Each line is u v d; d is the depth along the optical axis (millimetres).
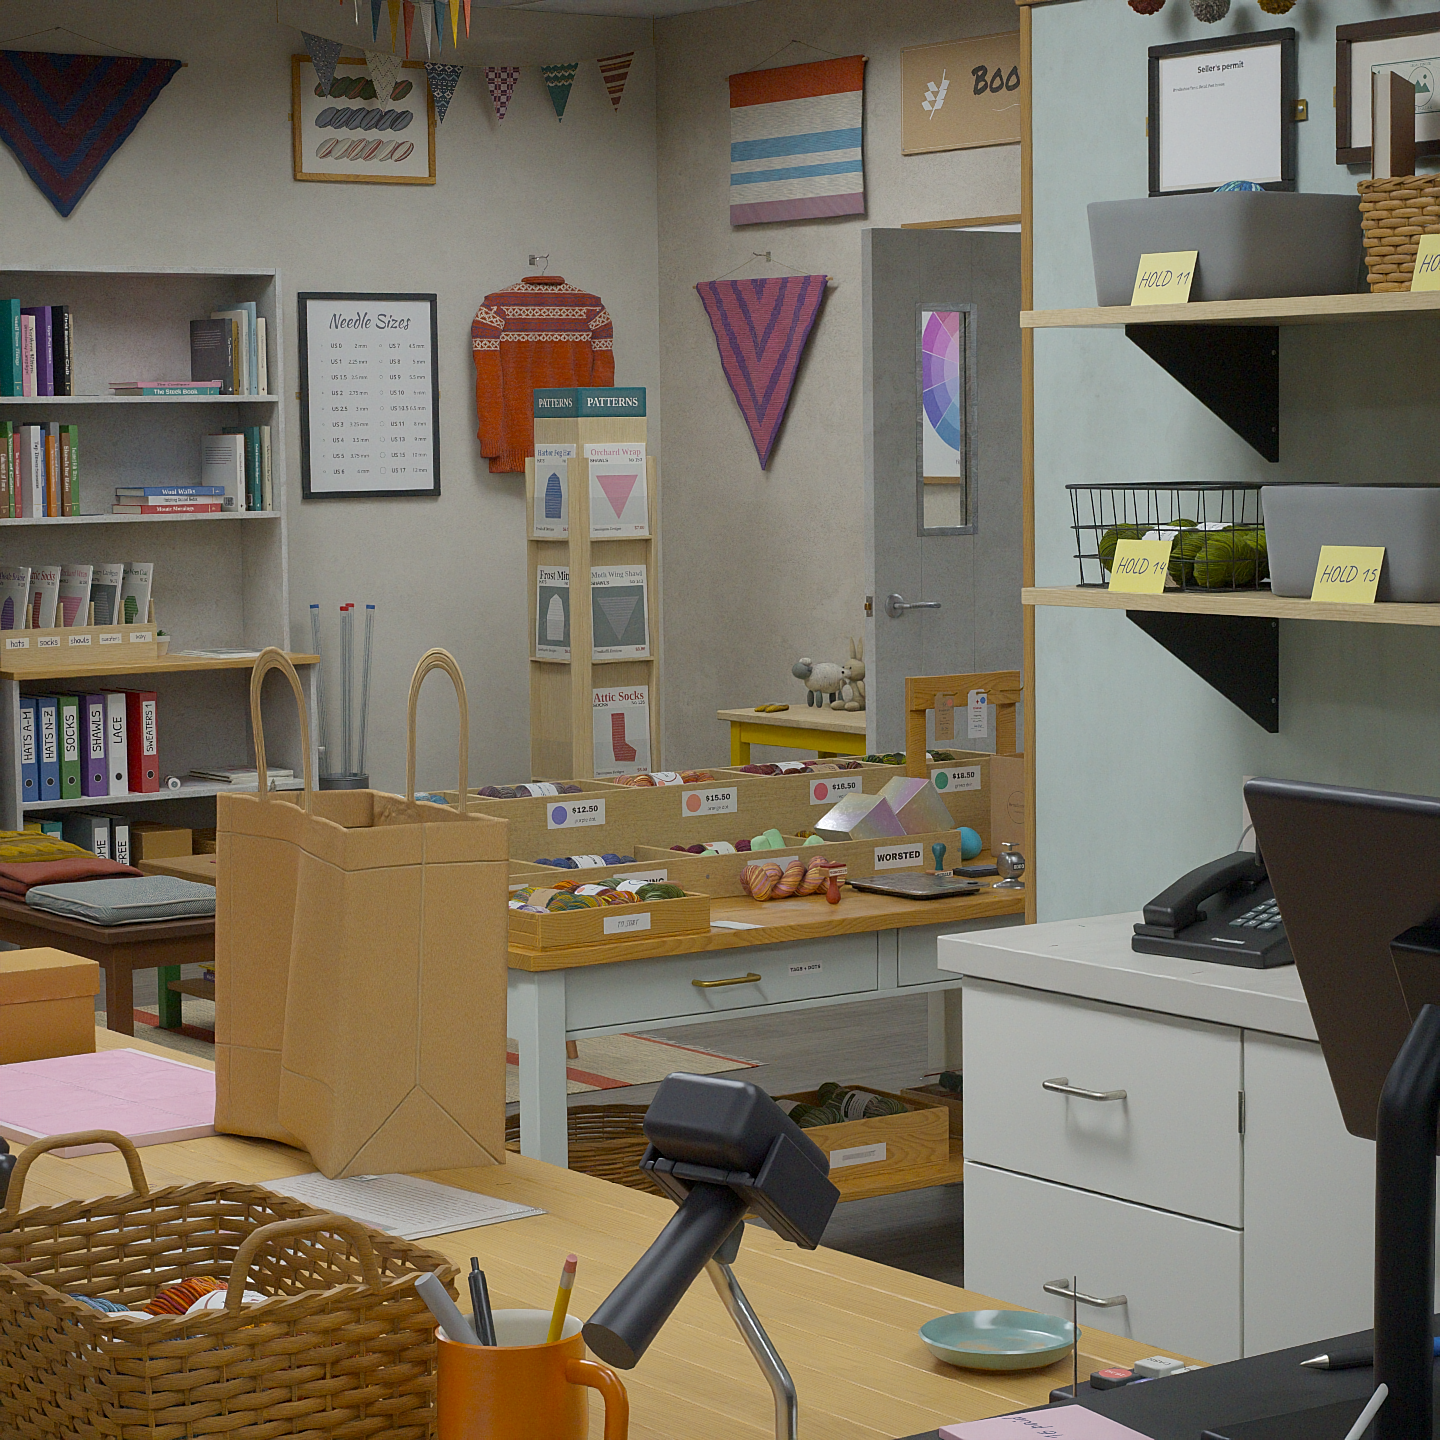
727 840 6252
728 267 11263
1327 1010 1638
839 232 10778
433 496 11130
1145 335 3953
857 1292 2298
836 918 5720
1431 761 3926
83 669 9961
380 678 11057
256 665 2738
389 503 11037
